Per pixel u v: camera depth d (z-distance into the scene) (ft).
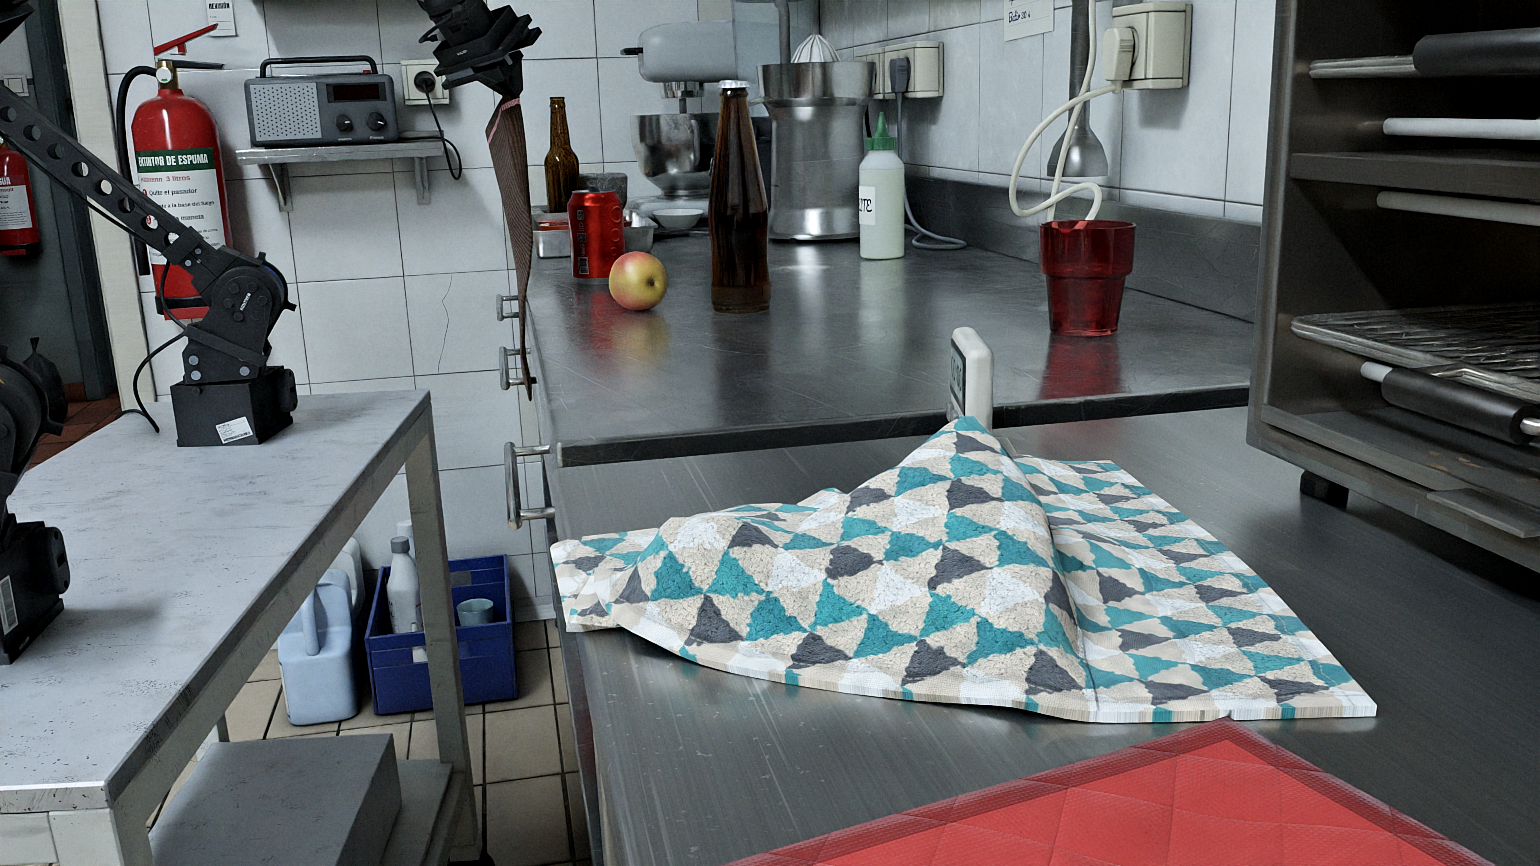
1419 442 1.845
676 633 1.492
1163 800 1.092
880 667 1.399
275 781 4.516
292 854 4.056
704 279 4.822
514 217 4.404
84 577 2.957
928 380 2.951
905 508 1.576
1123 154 4.317
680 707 1.369
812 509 1.887
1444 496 1.543
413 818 4.850
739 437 2.579
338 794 4.421
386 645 7.087
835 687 1.392
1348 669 1.405
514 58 4.268
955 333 2.336
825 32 7.908
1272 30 3.423
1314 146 1.920
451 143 7.617
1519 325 1.862
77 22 6.996
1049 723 1.308
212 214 7.044
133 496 3.607
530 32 4.286
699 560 1.517
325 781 4.511
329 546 3.435
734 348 3.414
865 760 1.246
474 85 7.639
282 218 7.582
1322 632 1.505
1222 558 1.720
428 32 4.172
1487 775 1.172
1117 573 1.629
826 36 7.894
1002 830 1.052
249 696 7.502
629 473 2.264
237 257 4.095
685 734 1.309
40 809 2.018
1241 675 1.370
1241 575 1.657
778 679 1.420
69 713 2.260
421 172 7.659
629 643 1.539
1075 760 1.232
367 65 7.467
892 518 1.567
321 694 7.073
